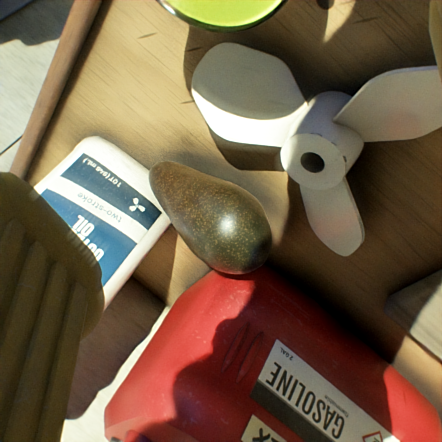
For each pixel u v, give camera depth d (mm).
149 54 382
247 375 406
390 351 478
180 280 556
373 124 309
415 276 406
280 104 332
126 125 440
